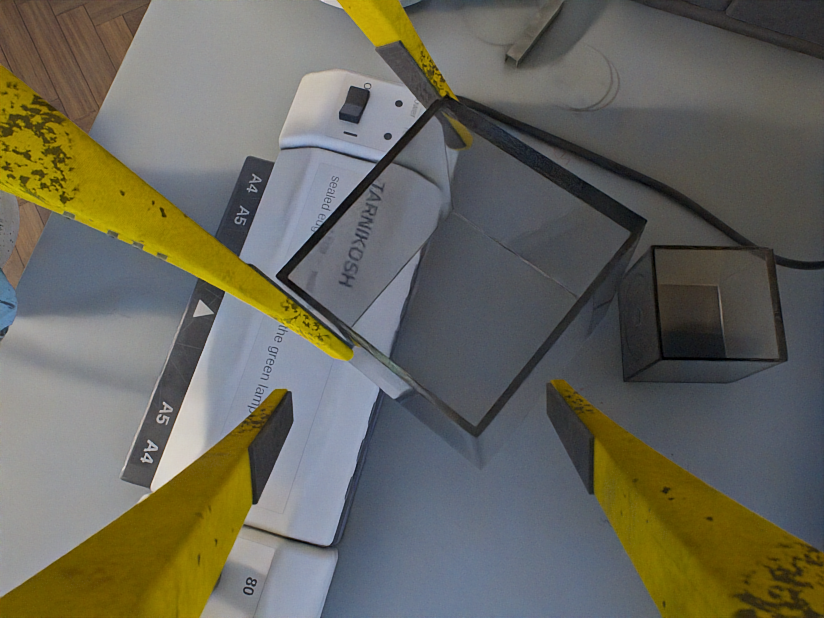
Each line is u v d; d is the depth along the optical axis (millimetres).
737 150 561
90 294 525
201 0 598
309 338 210
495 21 594
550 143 562
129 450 460
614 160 558
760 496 487
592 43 588
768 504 486
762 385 509
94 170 158
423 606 467
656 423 501
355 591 469
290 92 574
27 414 500
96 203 159
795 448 497
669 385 509
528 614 466
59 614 79
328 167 469
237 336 440
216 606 391
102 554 93
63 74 1611
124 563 91
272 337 436
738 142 563
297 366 431
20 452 493
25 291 526
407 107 478
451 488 488
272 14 594
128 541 97
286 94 573
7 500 484
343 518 449
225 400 426
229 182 551
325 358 433
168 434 461
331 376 430
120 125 565
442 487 488
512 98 573
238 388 427
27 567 472
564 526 481
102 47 1632
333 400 427
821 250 538
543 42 588
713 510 100
